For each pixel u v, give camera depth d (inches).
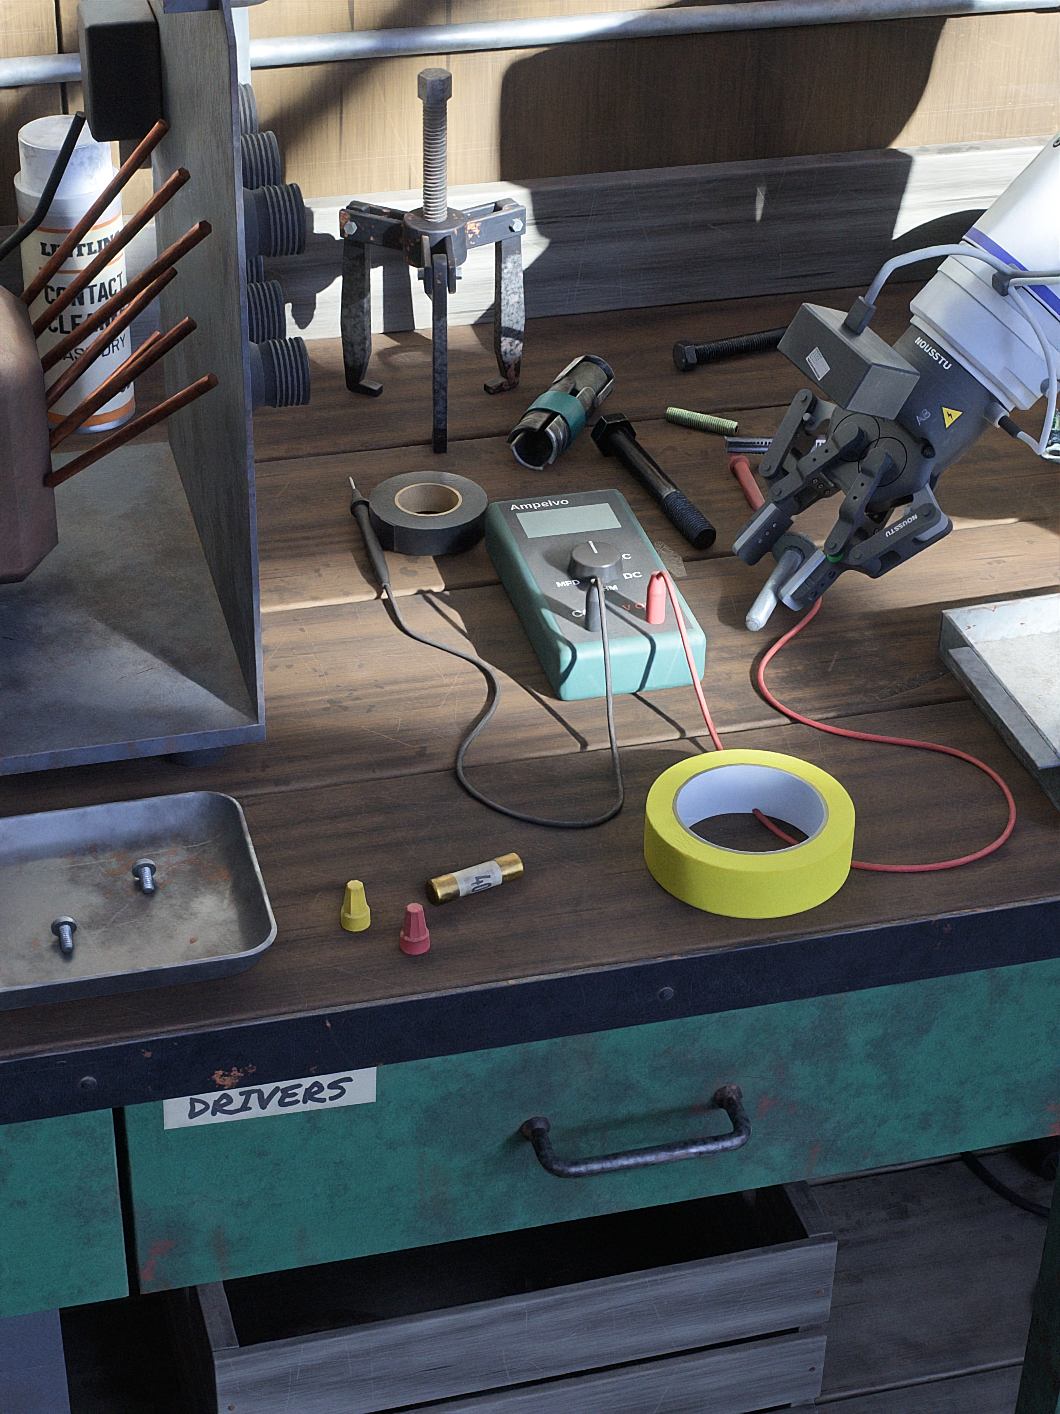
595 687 60.94
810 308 60.93
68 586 62.52
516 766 59.07
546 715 60.74
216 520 60.64
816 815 56.54
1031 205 61.50
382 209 70.58
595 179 75.87
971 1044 60.46
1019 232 61.44
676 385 74.17
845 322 61.13
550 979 53.18
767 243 77.95
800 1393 74.44
